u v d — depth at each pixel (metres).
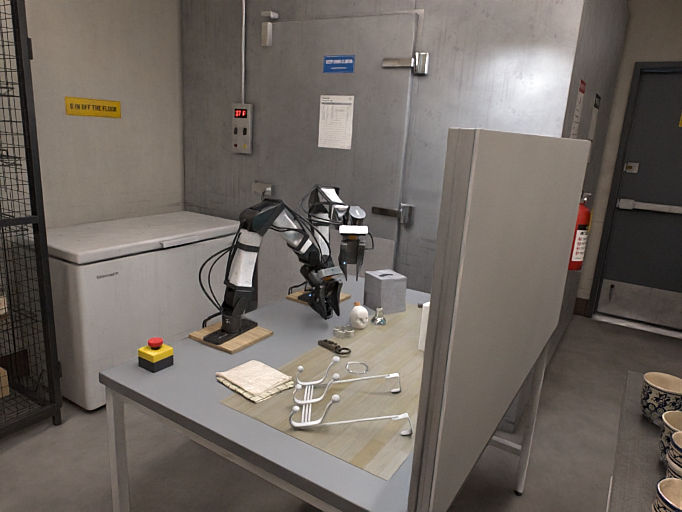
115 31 2.887
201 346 1.545
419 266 2.644
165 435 2.349
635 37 3.763
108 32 2.853
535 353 1.547
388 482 0.996
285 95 2.854
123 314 2.493
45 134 2.662
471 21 2.277
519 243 1.044
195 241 2.838
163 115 3.268
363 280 2.328
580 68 2.257
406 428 1.180
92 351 2.383
